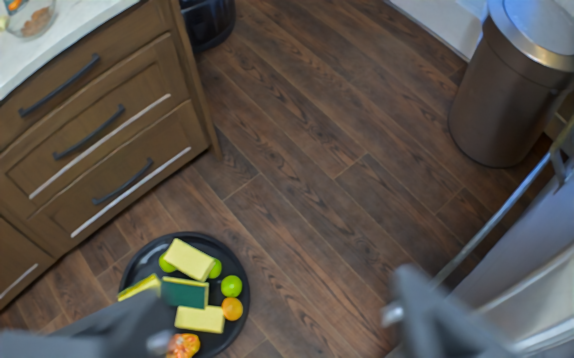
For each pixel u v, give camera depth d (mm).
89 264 1565
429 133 1789
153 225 1633
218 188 1696
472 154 1702
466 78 1557
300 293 1512
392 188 1681
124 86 1139
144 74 1161
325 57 1980
